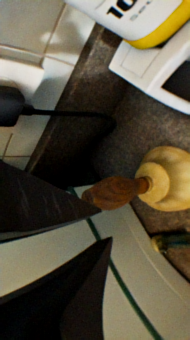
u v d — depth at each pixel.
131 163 0.238
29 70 0.170
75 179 0.346
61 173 0.335
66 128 0.254
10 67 0.162
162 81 0.092
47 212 0.054
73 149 0.294
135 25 0.071
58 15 0.151
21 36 0.161
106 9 0.063
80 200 0.072
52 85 0.217
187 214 0.167
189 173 0.156
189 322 0.137
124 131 0.247
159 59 0.087
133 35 0.078
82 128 0.264
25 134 0.264
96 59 0.183
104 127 0.282
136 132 0.227
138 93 0.217
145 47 0.086
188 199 0.160
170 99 0.108
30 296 0.060
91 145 0.297
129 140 0.240
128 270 0.152
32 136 0.271
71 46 0.182
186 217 0.168
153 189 0.156
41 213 0.052
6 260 0.133
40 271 0.134
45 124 0.262
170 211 0.181
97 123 0.267
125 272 0.149
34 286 0.064
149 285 0.146
